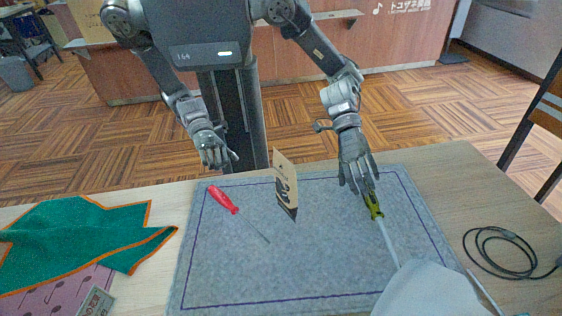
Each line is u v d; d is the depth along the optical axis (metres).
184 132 2.319
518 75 2.713
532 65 2.579
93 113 2.675
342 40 2.663
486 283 0.523
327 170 0.781
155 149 2.162
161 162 2.034
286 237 0.623
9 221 0.718
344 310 0.499
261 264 0.577
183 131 2.332
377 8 2.529
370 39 2.697
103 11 0.715
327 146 2.052
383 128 2.181
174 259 0.604
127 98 2.735
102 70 2.513
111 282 0.571
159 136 2.297
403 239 0.600
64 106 2.829
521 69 2.686
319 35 0.788
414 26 2.681
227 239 0.629
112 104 2.750
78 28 2.284
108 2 0.708
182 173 1.926
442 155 0.805
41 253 0.627
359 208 0.672
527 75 2.637
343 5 2.471
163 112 2.602
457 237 0.600
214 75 1.013
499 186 0.702
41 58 4.051
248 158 1.263
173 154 2.098
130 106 2.737
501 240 0.588
